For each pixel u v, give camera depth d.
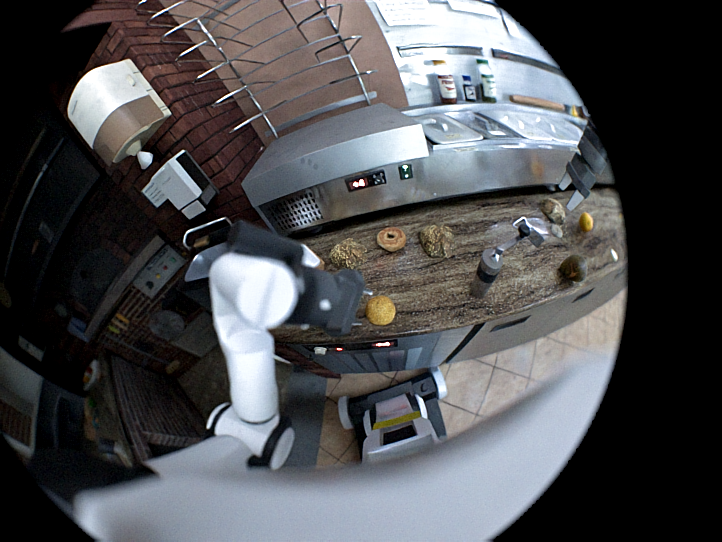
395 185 0.480
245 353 0.221
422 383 0.763
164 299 1.285
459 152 0.345
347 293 0.313
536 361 0.510
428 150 0.404
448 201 0.533
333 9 0.293
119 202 0.853
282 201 0.590
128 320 1.227
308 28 0.384
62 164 0.418
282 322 0.252
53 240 0.534
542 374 0.435
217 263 0.249
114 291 0.920
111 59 0.196
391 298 0.461
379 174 0.461
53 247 0.546
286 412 1.166
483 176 0.365
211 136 0.548
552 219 0.255
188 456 0.145
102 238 0.879
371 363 0.750
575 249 0.170
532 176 0.274
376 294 0.488
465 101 0.435
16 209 0.292
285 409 1.183
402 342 0.515
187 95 0.437
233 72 0.563
